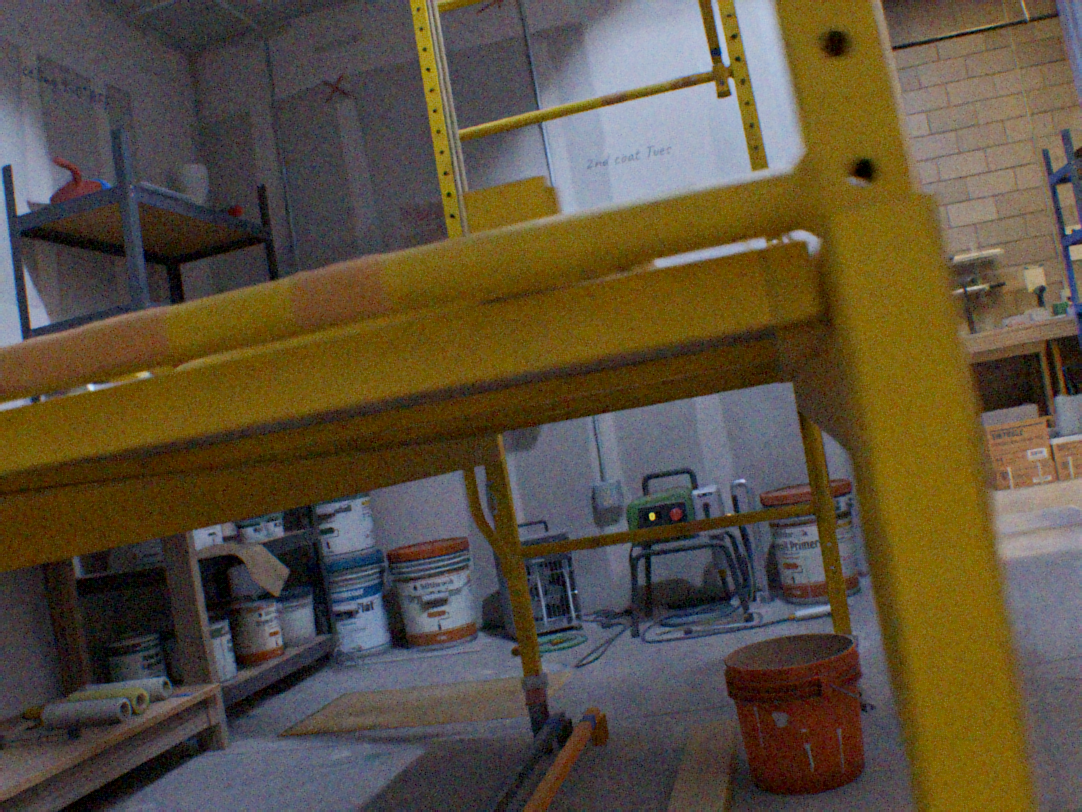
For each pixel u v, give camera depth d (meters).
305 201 4.187
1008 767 0.359
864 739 1.969
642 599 3.866
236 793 2.322
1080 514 4.014
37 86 3.278
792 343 0.541
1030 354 8.020
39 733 2.251
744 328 0.433
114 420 0.505
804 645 1.956
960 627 0.363
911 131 8.358
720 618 3.234
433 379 0.465
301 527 4.195
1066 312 5.621
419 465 1.799
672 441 3.838
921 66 8.332
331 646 3.703
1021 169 8.150
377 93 4.111
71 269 3.321
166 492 1.052
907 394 0.368
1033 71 8.117
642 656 3.071
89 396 0.509
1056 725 1.819
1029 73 8.125
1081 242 5.551
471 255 0.418
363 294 0.428
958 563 0.363
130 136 3.784
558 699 2.734
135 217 2.953
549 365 0.453
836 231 0.373
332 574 3.804
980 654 0.362
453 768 2.270
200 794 2.354
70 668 2.859
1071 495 4.616
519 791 2.042
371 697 3.120
